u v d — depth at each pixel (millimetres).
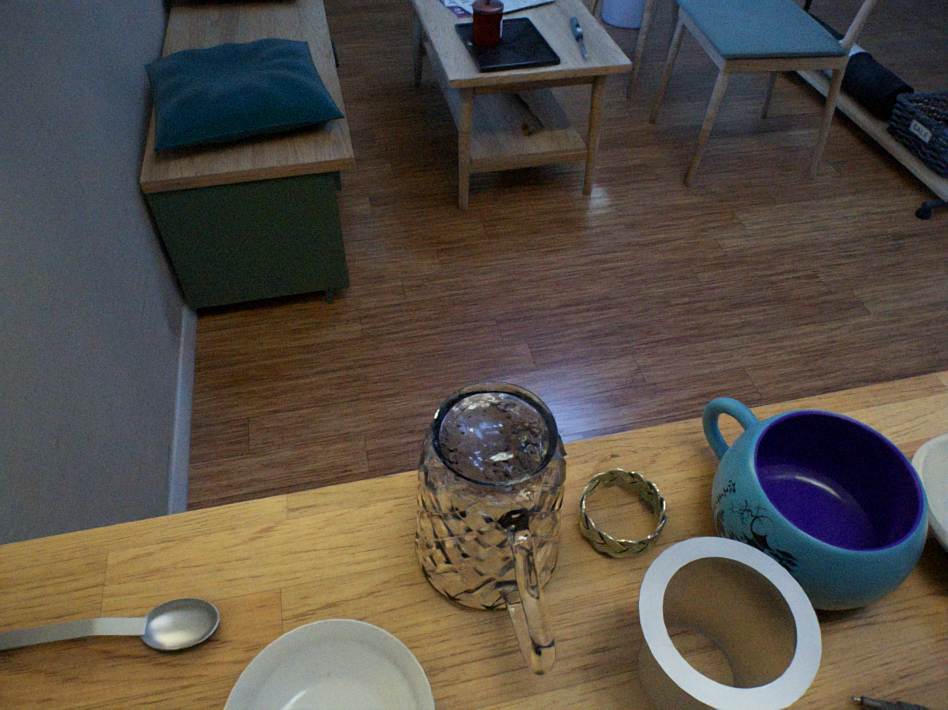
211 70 1574
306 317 1792
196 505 1420
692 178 2186
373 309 1814
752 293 1876
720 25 1997
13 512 770
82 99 1208
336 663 348
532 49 1862
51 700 340
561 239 2021
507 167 2042
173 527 406
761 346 1743
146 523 407
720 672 354
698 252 1990
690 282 1902
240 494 1439
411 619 371
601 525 411
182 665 353
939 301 1866
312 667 346
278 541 401
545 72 1794
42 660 353
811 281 1913
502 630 368
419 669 332
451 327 1774
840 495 416
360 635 348
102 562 390
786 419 388
